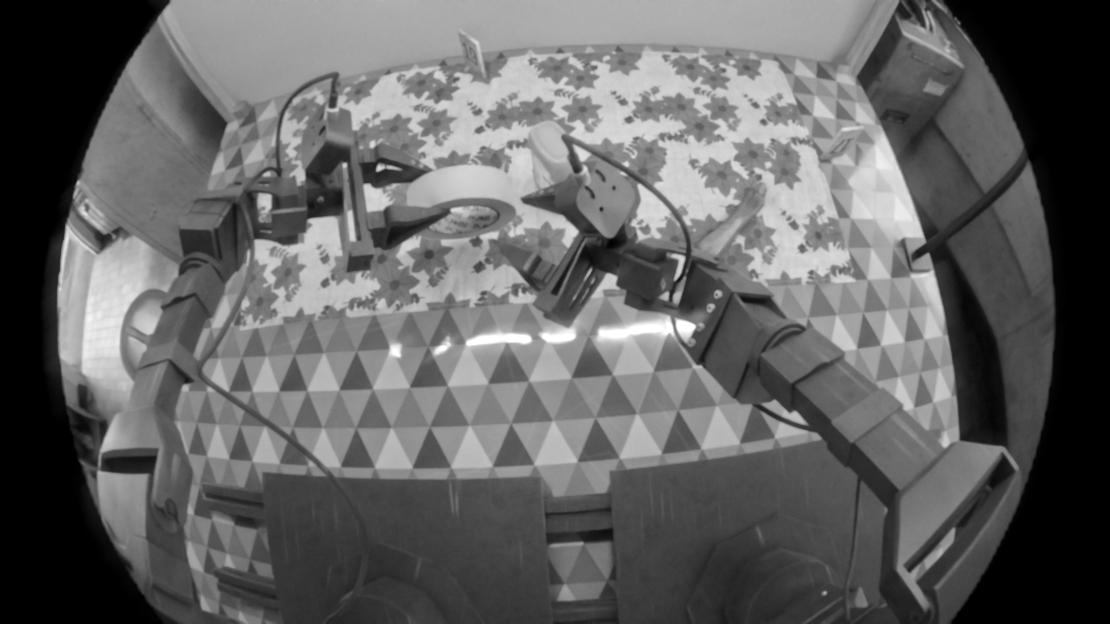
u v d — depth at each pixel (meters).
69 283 1.645
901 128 1.111
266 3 0.517
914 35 0.719
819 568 0.399
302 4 0.551
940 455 0.166
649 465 0.561
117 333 1.518
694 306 0.360
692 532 0.494
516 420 0.581
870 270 0.623
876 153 0.684
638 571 0.483
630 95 0.712
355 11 0.602
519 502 0.510
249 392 0.596
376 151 0.428
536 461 0.566
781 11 0.635
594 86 0.719
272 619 0.498
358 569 0.479
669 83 0.719
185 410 0.588
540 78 0.727
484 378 0.596
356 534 0.499
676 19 0.685
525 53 0.747
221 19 0.501
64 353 1.502
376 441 0.576
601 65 0.733
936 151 1.224
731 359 0.312
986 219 1.122
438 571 0.479
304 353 0.610
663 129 0.692
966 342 1.410
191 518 0.538
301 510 0.506
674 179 0.667
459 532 0.501
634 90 0.716
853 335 0.597
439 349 0.607
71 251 1.724
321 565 0.487
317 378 0.600
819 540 0.472
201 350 0.615
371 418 0.584
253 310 0.629
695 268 0.360
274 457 0.570
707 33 0.713
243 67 0.642
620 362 0.597
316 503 0.509
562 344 0.605
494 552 0.494
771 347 0.276
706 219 0.647
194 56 0.543
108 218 1.395
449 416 0.584
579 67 0.732
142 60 0.490
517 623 0.469
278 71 0.686
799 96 0.717
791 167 0.672
